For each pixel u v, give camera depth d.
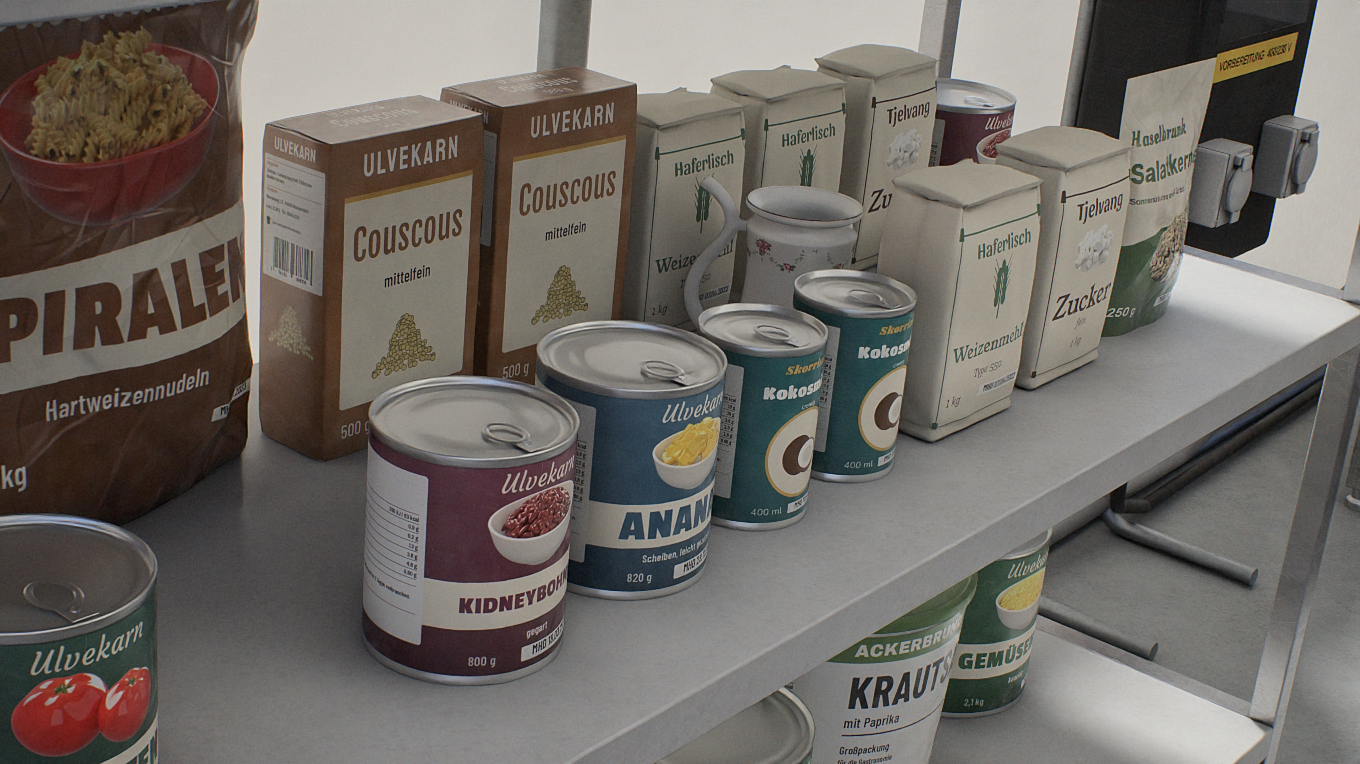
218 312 1.062
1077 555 2.404
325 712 0.919
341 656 0.966
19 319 0.970
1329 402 1.654
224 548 1.057
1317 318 1.575
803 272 1.301
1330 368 1.646
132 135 0.990
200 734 0.893
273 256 1.145
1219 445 2.765
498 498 0.917
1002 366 1.302
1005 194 1.246
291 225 1.128
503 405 0.975
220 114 1.034
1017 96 2.194
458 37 1.463
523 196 1.236
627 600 1.044
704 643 1.010
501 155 1.212
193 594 1.008
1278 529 2.525
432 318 1.198
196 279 1.044
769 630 1.028
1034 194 1.281
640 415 1.005
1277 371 1.483
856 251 1.561
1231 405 1.428
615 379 1.019
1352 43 2.916
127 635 0.761
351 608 1.010
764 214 1.294
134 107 0.987
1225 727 1.751
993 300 1.264
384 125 1.141
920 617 1.478
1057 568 2.366
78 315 0.989
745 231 1.339
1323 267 3.102
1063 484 1.237
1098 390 1.387
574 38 1.497
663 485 1.024
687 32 1.680
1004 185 1.247
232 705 0.917
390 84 1.425
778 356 1.095
